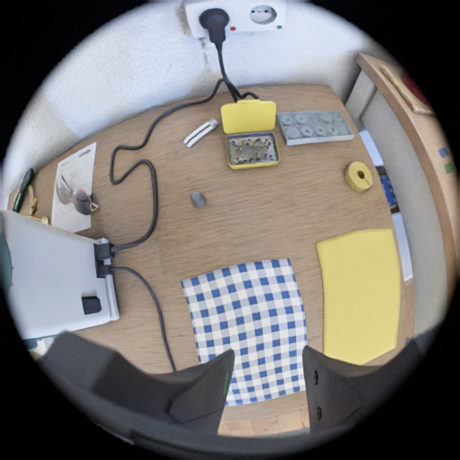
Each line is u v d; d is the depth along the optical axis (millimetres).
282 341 258
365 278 265
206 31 191
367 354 237
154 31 195
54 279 160
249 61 299
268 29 195
